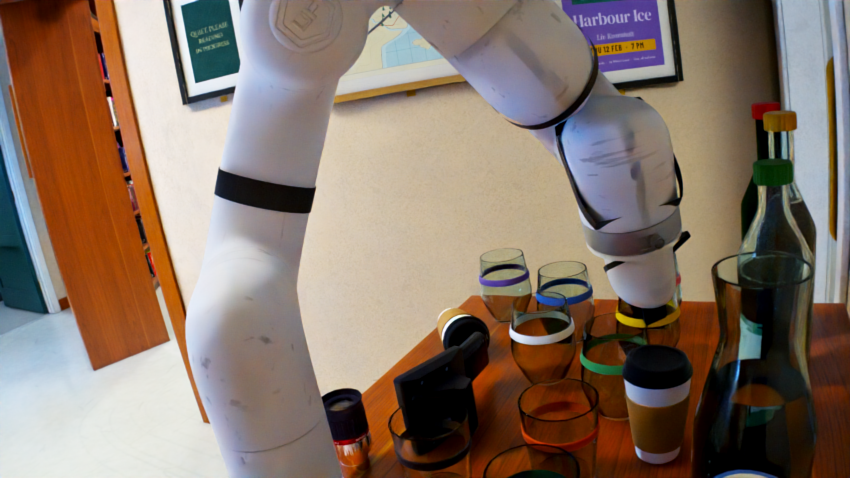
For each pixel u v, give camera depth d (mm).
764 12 2036
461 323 791
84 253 3145
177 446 2306
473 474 573
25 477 2158
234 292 353
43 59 2879
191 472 2108
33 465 2249
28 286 4648
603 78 450
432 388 604
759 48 2050
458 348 645
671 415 502
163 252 2242
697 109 1989
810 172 1738
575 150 406
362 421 593
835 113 820
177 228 2194
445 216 1968
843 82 722
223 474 2074
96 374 3170
